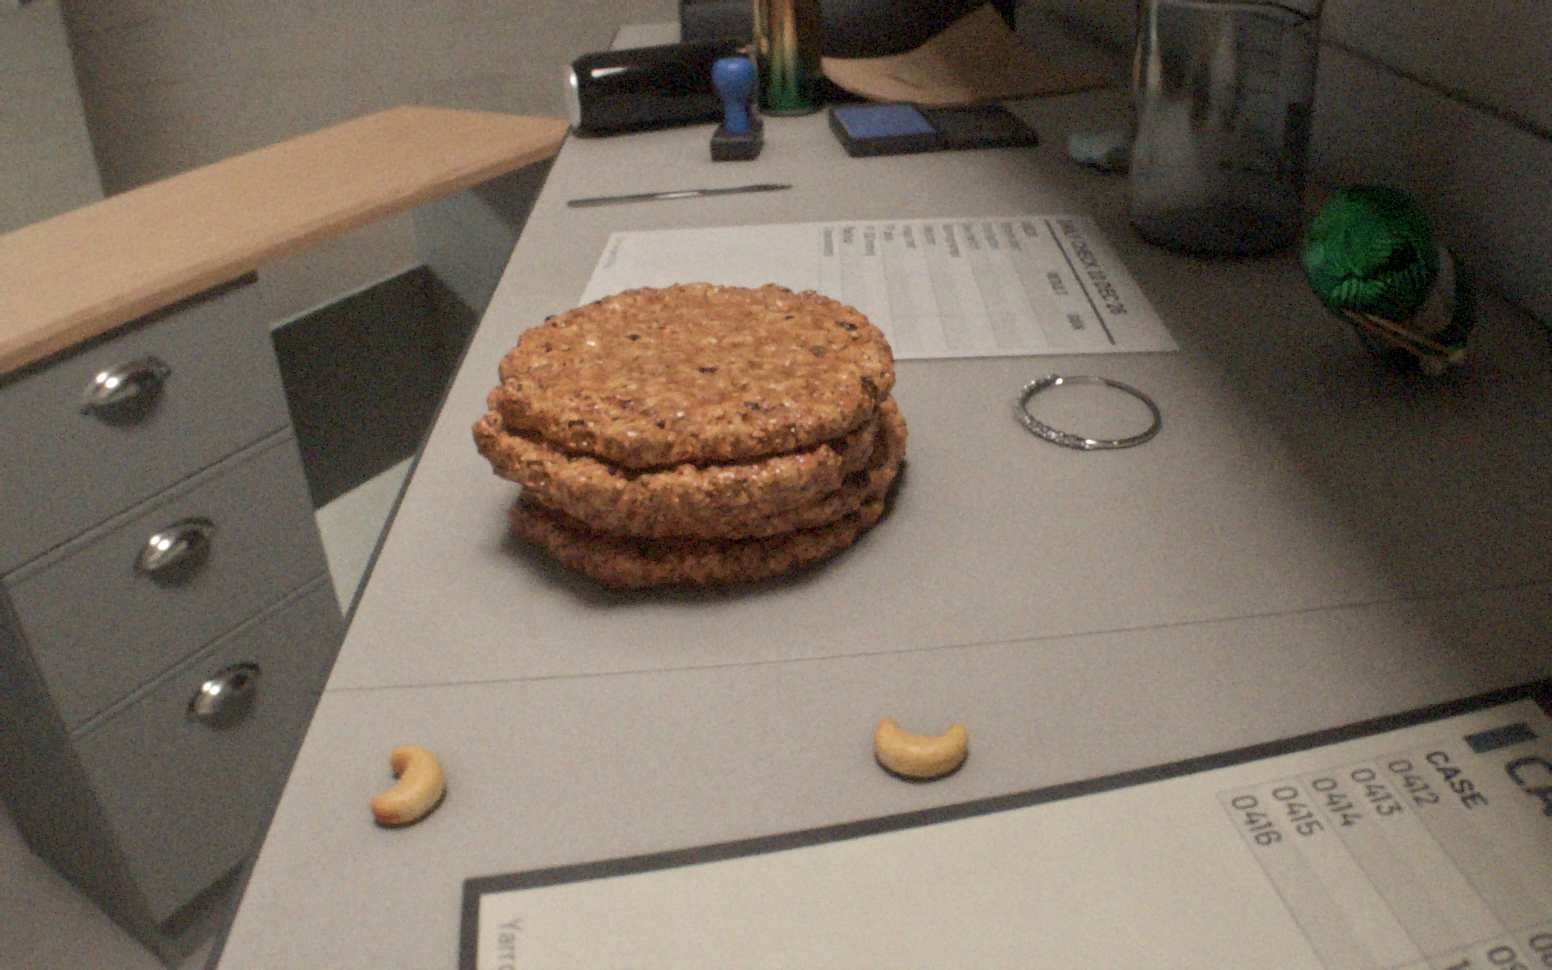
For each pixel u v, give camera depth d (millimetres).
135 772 1201
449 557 435
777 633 391
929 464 487
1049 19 1468
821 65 1026
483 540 445
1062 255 696
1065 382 548
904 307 630
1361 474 468
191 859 1281
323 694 366
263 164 1512
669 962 272
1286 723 343
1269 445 492
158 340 1140
